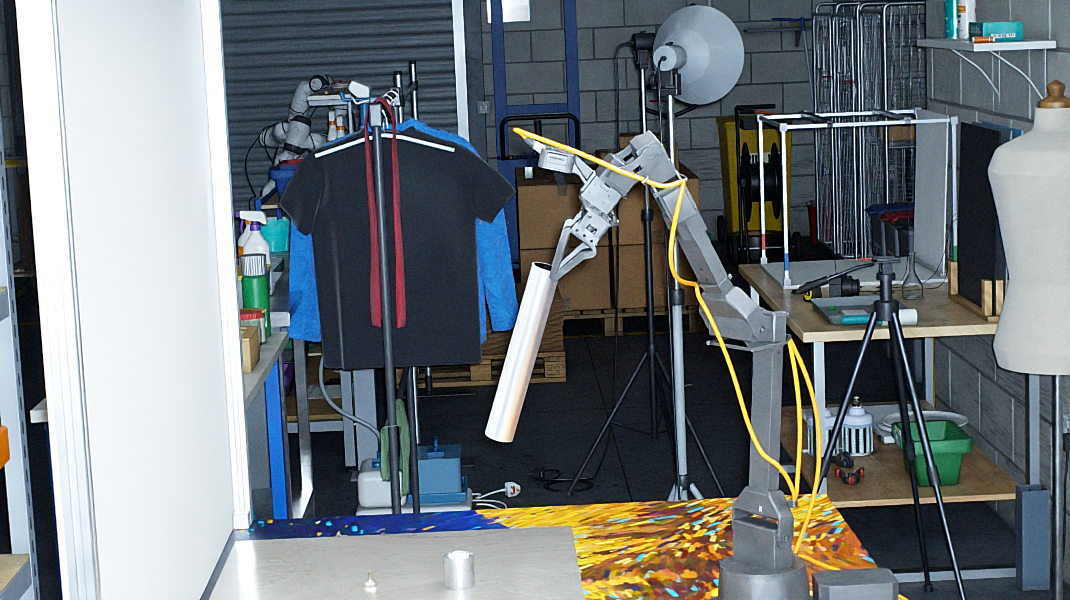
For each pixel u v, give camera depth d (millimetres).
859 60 11049
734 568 2834
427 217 5945
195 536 3063
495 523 3458
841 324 5947
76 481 2140
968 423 7081
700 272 2744
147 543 2646
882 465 6409
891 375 9195
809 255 13501
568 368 9720
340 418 7754
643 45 7024
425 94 14272
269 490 6639
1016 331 4992
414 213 5943
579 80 14334
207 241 3342
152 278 2782
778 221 13897
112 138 2529
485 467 7712
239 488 3516
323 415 7751
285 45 14202
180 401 2979
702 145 14419
